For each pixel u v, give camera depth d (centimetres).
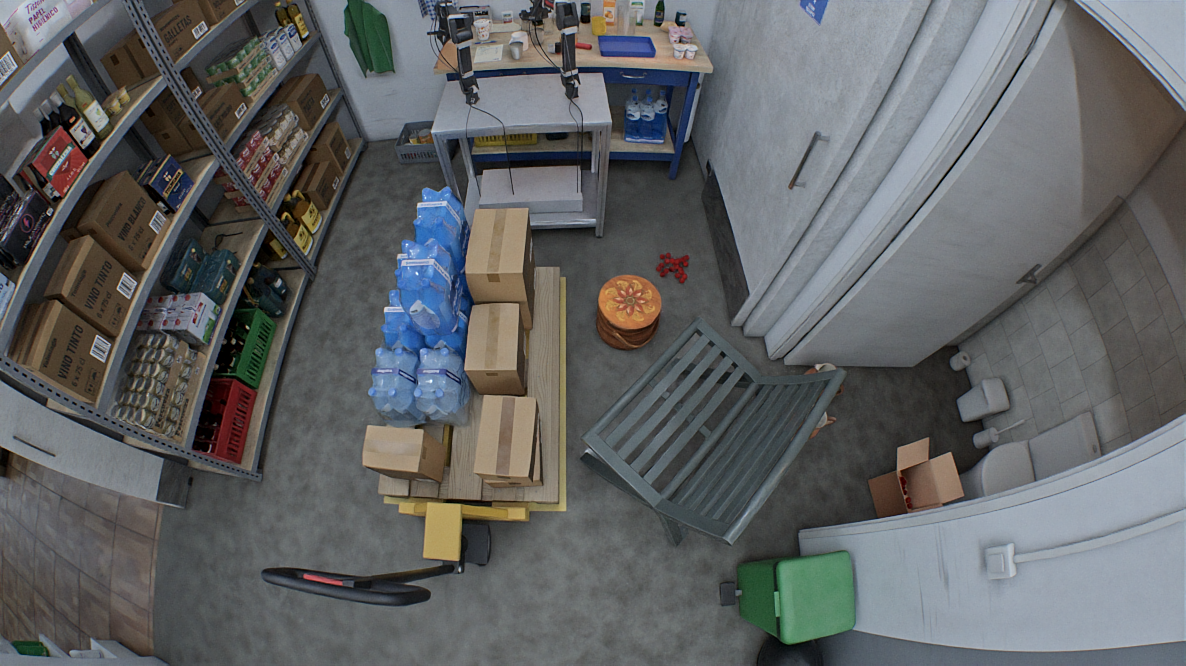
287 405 202.1
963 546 78.5
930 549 90.9
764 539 171.6
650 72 206.1
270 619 149.6
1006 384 174.1
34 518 145.9
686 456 191.4
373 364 214.0
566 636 154.3
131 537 158.0
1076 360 123.9
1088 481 44.0
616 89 274.6
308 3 190.6
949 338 176.1
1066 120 60.6
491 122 179.2
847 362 206.4
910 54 81.1
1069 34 40.5
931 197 103.7
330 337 221.7
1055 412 136.1
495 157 261.6
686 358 168.2
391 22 220.2
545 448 179.8
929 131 92.0
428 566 167.6
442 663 147.2
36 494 155.5
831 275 154.2
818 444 191.8
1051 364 141.2
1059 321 135.9
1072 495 47.7
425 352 165.7
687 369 204.2
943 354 214.0
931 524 92.7
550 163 285.6
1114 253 96.0
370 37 220.6
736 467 133.3
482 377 172.0
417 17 219.6
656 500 145.5
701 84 267.5
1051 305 141.2
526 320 199.0
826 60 112.3
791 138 144.5
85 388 87.8
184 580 152.2
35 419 85.0
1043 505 55.5
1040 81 55.8
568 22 155.7
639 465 150.0
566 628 156.0
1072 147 66.6
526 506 173.5
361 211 267.6
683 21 213.7
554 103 186.0
